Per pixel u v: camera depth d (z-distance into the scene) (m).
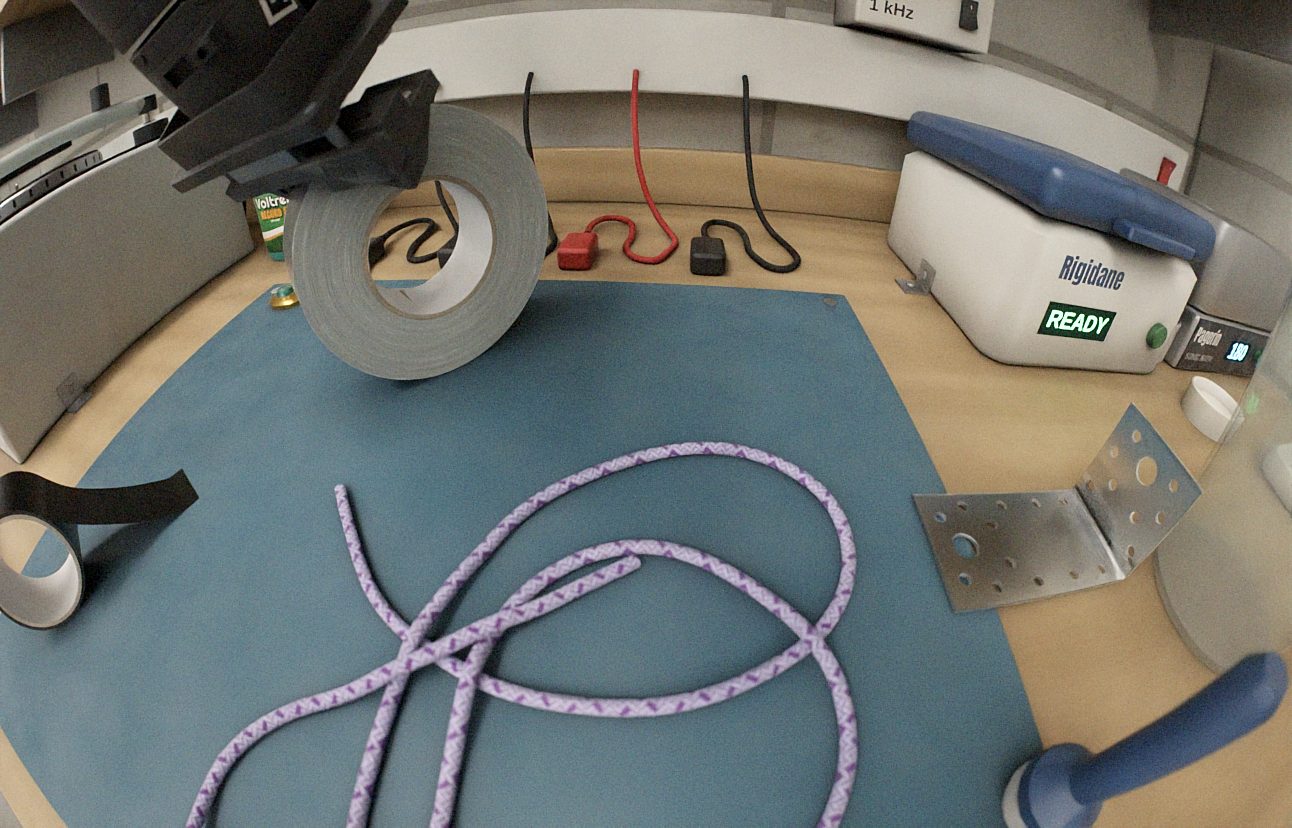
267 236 0.353
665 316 0.297
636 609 0.144
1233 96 0.316
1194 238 0.213
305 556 0.141
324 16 0.100
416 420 0.208
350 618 0.126
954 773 0.097
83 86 0.289
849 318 0.310
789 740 0.111
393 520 0.161
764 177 0.482
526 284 0.257
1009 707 0.111
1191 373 0.297
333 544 0.148
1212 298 0.255
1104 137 0.392
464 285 0.236
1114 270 0.233
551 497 0.176
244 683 0.095
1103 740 0.095
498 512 0.171
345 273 0.175
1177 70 0.356
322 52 0.105
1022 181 0.233
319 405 0.209
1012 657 0.126
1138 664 0.114
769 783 0.100
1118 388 0.268
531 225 0.243
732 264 0.377
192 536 0.132
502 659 0.125
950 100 0.395
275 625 0.116
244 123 0.098
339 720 0.097
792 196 0.494
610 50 0.380
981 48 0.341
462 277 0.240
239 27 0.080
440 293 0.237
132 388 0.202
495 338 0.256
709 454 0.204
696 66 0.390
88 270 0.184
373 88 0.138
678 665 0.129
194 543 0.130
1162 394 0.265
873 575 0.157
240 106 0.091
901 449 0.210
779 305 0.318
